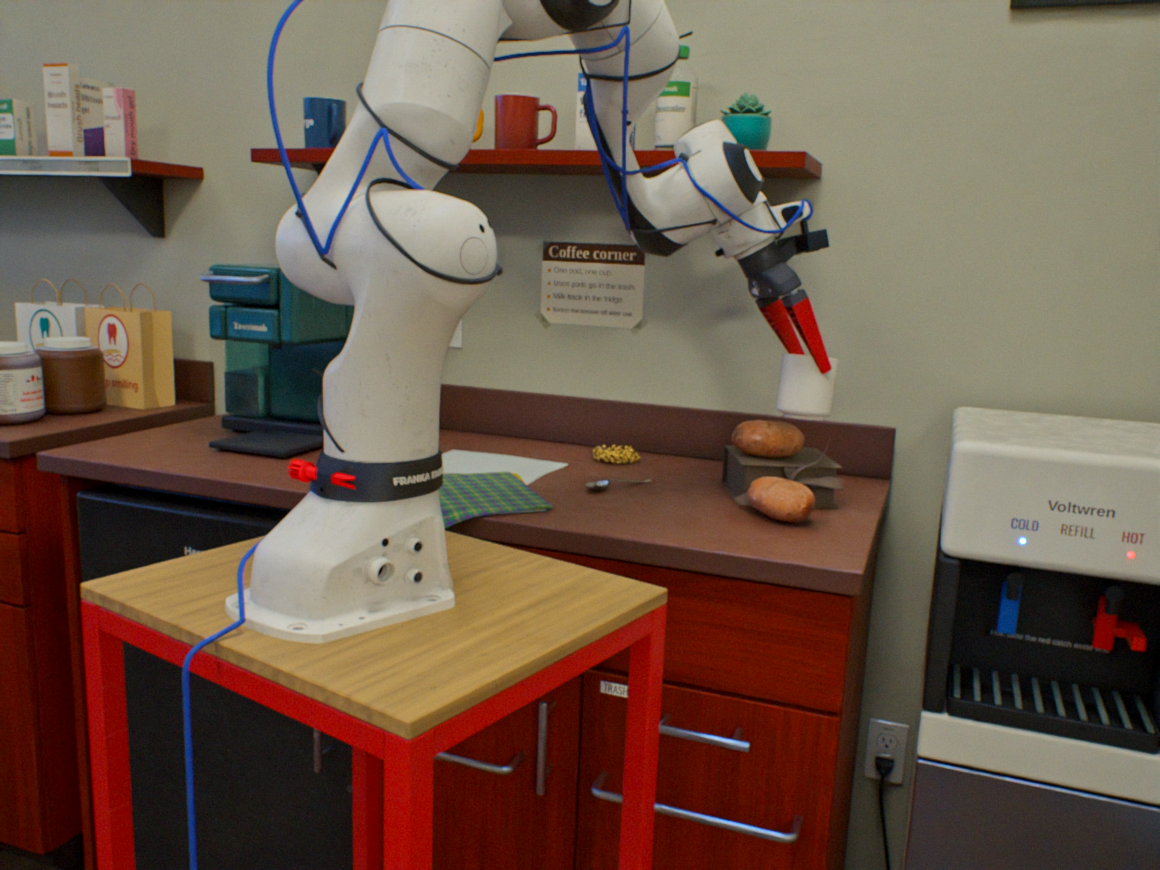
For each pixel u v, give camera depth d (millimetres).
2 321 2341
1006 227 1550
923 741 1352
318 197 912
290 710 796
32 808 1846
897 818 1777
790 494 1341
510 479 1522
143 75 2078
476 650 843
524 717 1385
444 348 918
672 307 1762
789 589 1218
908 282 1615
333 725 767
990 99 1527
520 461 1682
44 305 2083
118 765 998
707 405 1770
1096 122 1483
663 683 1304
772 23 1620
